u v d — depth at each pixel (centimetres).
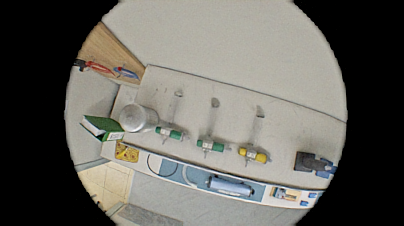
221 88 43.2
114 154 98.3
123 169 183.2
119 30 26.7
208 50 27.7
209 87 43.3
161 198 178.8
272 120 42.0
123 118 32.1
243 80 37.8
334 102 31.5
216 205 177.9
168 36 26.0
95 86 84.7
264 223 173.9
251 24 17.6
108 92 99.9
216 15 17.8
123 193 178.8
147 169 97.5
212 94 43.0
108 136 74.1
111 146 99.4
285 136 41.4
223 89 43.2
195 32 22.8
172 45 29.2
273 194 92.3
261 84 36.9
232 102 42.7
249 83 38.7
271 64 26.0
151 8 18.8
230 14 16.9
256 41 20.9
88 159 90.9
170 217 175.4
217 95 43.0
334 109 35.9
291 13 13.4
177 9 18.2
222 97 42.9
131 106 32.7
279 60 23.8
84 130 83.0
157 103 42.6
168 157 40.4
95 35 27.2
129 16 21.4
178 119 42.0
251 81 36.9
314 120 42.1
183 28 22.5
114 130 79.4
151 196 178.9
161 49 32.2
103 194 177.7
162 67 44.1
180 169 97.5
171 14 19.5
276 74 29.1
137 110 32.4
